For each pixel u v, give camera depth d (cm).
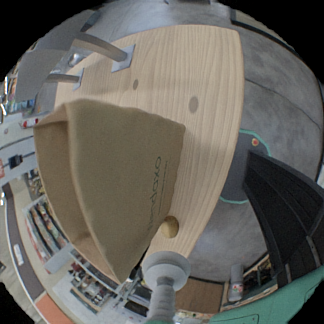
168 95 17.2
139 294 169.8
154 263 8.0
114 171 6.0
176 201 25.1
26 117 88.6
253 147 57.3
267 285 54.4
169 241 31.4
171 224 23.6
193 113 17.1
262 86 48.0
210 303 116.5
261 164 42.1
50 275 125.0
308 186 11.2
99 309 109.8
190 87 15.2
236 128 15.2
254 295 61.8
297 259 8.4
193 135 18.6
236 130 15.3
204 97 15.2
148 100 18.8
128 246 10.3
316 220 6.4
